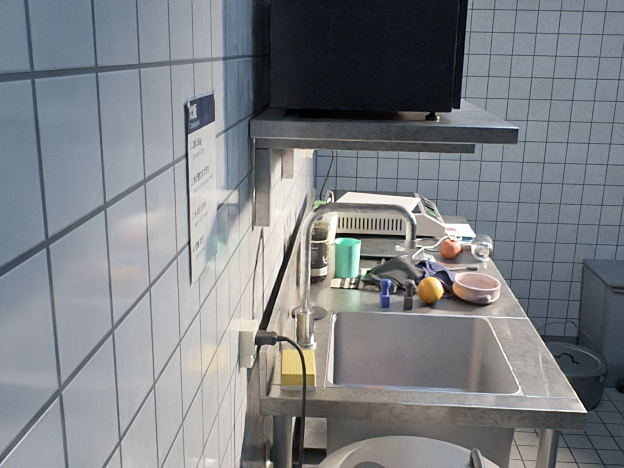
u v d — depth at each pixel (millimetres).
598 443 2702
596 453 2634
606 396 3073
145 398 622
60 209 426
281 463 1342
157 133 629
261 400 1284
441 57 1157
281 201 1750
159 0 620
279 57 1173
